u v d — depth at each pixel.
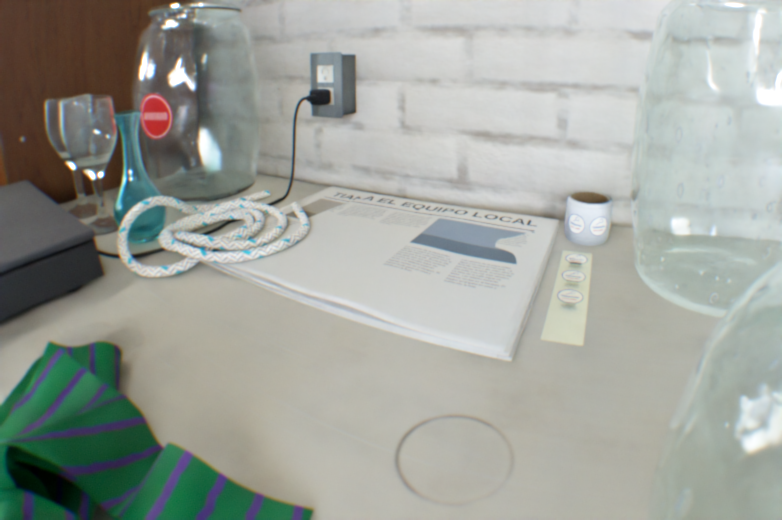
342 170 0.777
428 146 0.701
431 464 0.192
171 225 0.464
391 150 0.727
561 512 0.157
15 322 0.216
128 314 0.284
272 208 0.530
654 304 0.356
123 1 0.590
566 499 0.165
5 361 0.169
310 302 0.350
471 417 0.231
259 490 0.157
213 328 0.294
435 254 0.444
